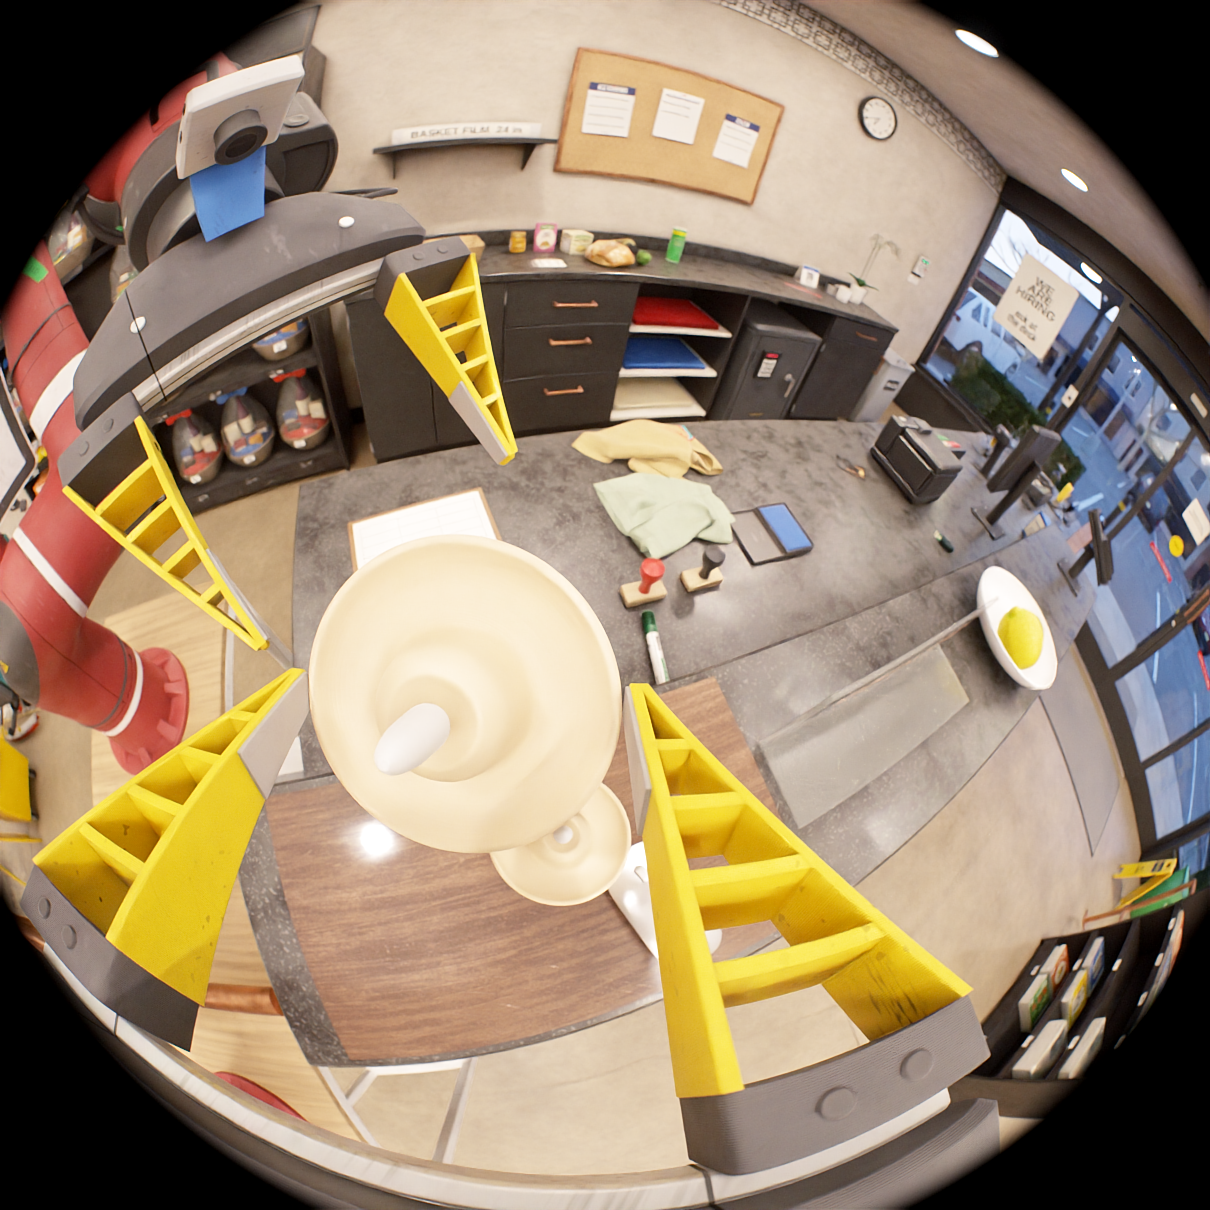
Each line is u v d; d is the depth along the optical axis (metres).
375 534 0.631
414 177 1.125
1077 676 2.073
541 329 1.593
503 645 0.100
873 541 0.833
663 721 0.089
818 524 0.822
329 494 0.664
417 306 0.126
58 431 0.148
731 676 0.419
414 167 1.083
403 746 0.059
